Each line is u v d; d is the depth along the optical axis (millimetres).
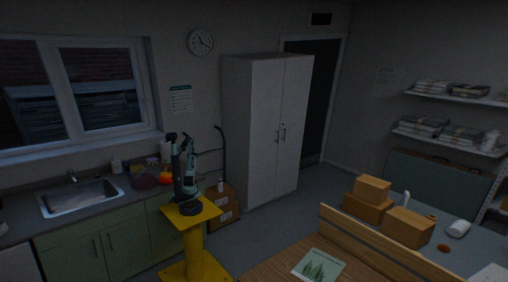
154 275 2588
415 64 3326
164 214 2184
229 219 3182
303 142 4176
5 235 1857
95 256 2196
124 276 2431
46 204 2267
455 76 3103
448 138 3028
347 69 3922
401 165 3551
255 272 1765
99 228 2119
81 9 2062
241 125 2880
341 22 3637
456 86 2883
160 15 2356
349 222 1862
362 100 3889
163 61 2502
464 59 3019
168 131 2790
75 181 2261
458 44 3022
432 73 3235
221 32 2719
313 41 3479
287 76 2811
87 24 2108
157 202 2323
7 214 2038
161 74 2534
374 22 3522
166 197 2355
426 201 3476
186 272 2483
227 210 3099
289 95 2935
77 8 2048
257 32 2956
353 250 1911
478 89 2773
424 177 3404
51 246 1976
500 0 2759
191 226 2059
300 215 3367
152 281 2535
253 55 2846
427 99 3336
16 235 1853
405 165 3516
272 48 3150
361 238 1832
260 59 2573
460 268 1676
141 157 2714
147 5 2279
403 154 3495
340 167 4462
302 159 4331
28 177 2274
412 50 3312
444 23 3058
